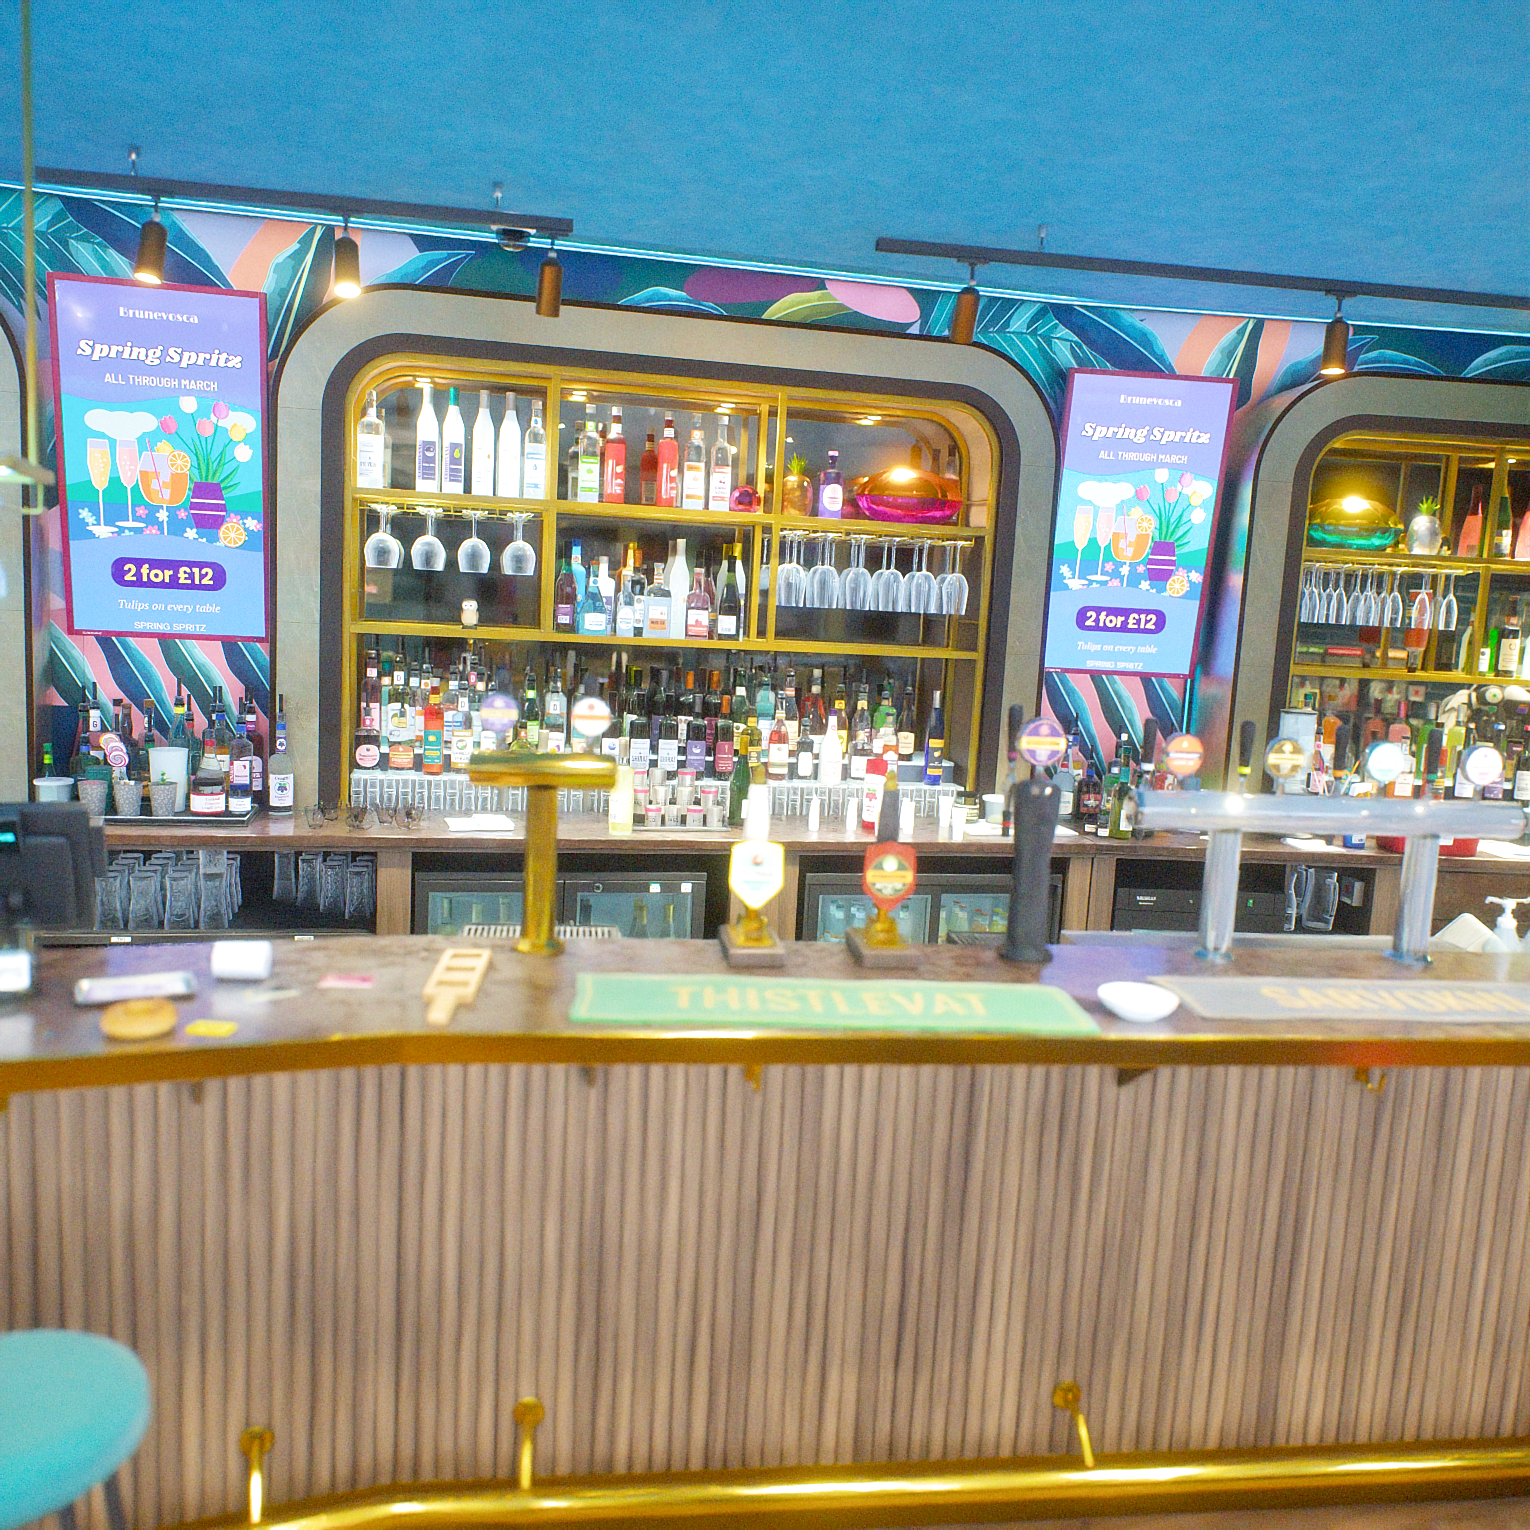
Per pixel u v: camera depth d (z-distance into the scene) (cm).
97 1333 217.9
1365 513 484.1
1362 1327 263.0
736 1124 239.5
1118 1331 256.0
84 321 402.7
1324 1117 256.3
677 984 231.0
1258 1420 263.3
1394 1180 259.3
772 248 360.2
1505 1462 249.6
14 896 250.6
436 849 393.5
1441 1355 266.5
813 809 434.4
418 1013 209.7
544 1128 236.6
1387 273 352.5
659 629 450.3
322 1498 235.9
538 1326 241.6
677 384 435.2
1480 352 505.4
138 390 411.1
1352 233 318.0
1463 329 504.0
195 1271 222.3
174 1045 190.3
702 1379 245.4
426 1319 236.7
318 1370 232.3
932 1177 246.4
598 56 235.2
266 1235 225.9
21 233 413.8
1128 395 474.8
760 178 299.8
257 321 412.5
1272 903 449.4
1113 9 206.1
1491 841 480.8
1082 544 488.6
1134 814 260.9
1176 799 261.3
